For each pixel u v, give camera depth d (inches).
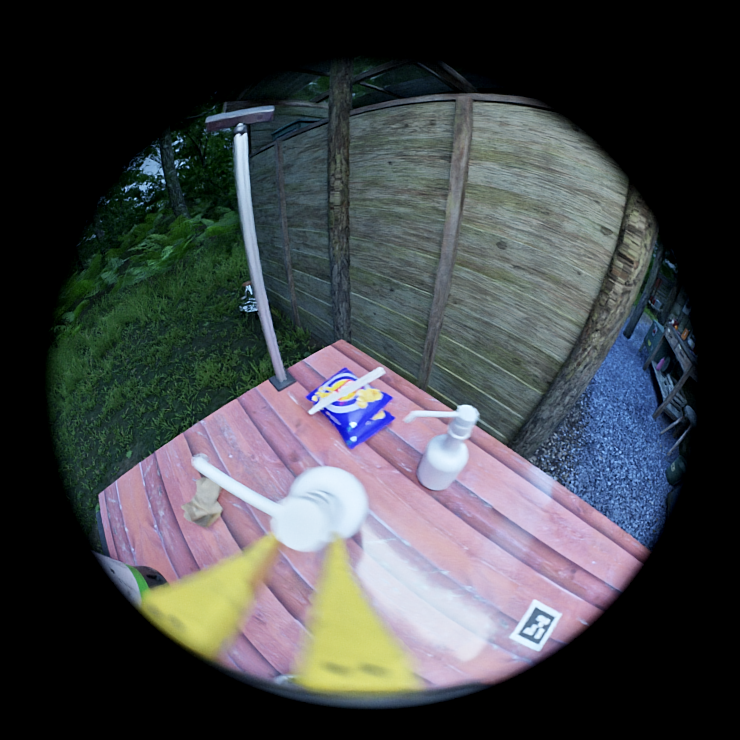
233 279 117.33
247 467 18.78
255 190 60.30
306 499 4.68
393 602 11.88
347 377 22.22
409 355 50.82
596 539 12.73
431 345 43.37
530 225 22.26
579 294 21.98
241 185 12.13
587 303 21.66
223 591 2.42
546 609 9.60
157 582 9.00
